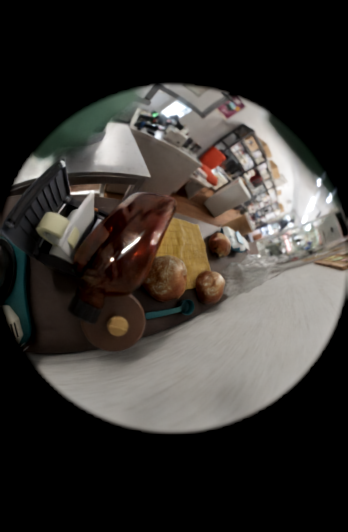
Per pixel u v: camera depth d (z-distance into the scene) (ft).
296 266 1.890
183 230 1.158
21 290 0.254
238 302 1.099
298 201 10.625
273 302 0.735
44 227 0.222
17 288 0.237
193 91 1.681
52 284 0.422
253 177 7.637
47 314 0.355
